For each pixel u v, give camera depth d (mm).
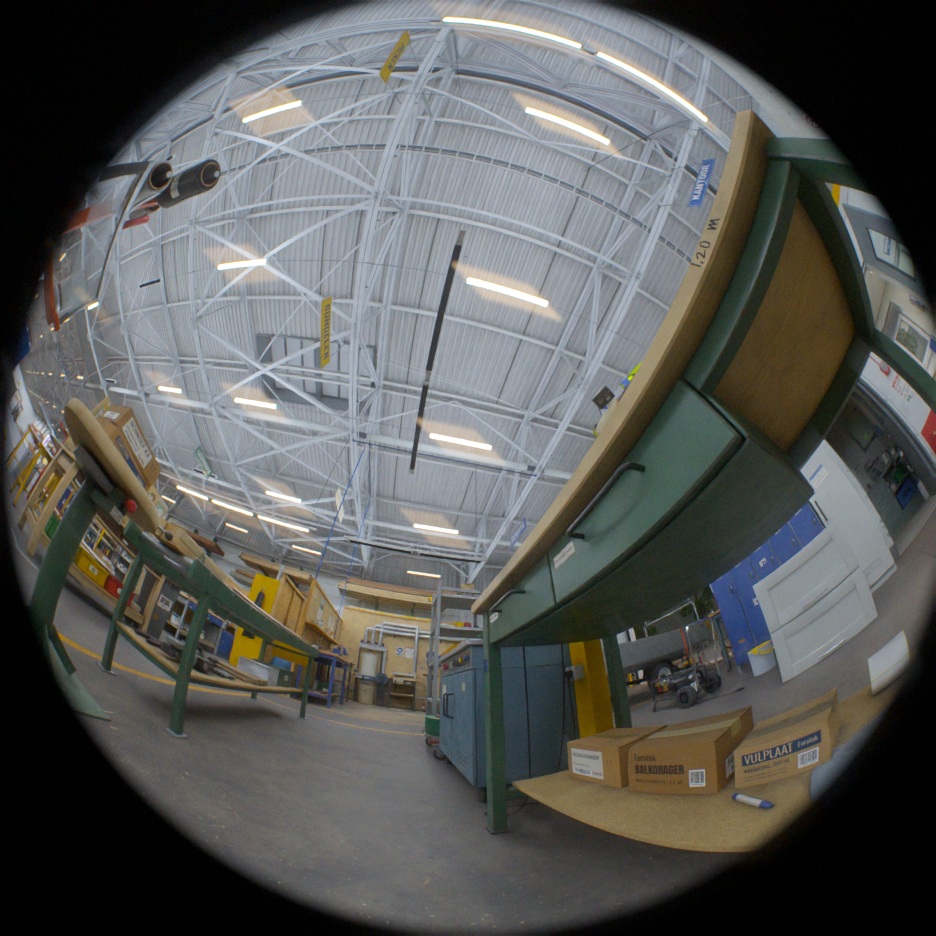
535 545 580
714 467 238
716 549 382
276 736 742
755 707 508
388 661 5287
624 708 664
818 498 1128
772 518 336
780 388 291
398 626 5919
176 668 380
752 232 135
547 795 330
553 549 566
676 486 286
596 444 422
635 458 374
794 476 249
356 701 4236
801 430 352
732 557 437
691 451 270
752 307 181
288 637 1441
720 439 228
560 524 527
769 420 342
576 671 884
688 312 242
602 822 152
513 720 792
